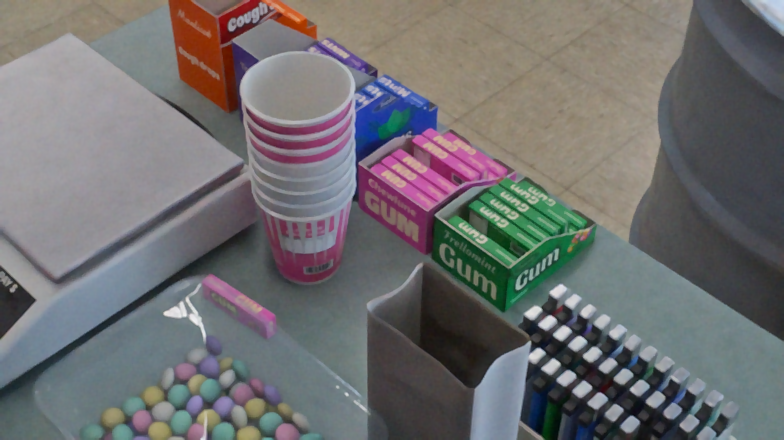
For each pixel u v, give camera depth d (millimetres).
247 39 1065
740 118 1428
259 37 1075
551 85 2586
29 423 877
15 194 928
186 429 841
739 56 1374
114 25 2728
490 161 1047
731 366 920
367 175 1001
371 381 771
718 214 1518
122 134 980
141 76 1167
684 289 975
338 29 2724
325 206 900
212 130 1111
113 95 1015
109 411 846
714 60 1453
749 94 1398
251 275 983
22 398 893
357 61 1113
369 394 784
